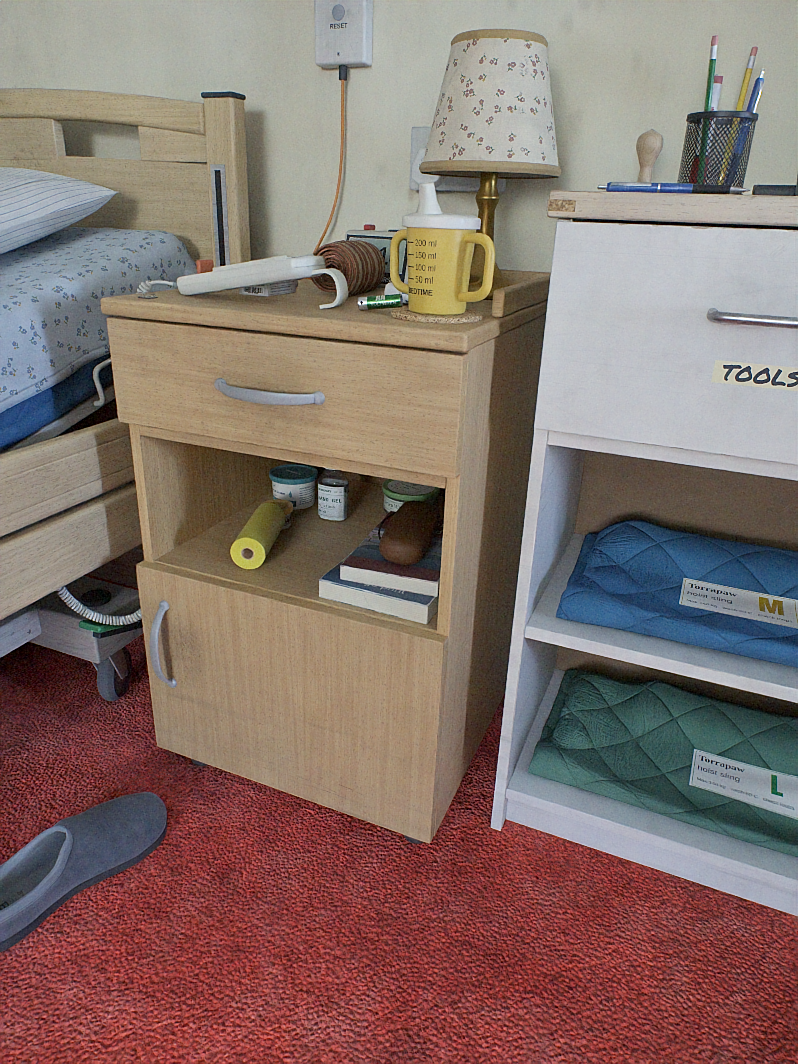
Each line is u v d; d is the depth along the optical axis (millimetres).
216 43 1199
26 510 916
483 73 877
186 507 1067
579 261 743
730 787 1016
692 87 968
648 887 987
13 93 1249
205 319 821
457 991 846
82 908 929
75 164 1259
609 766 1046
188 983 844
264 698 1002
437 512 1017
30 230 1049
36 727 1245
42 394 977
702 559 1004
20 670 1393
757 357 710
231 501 1171
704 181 932
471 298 763
